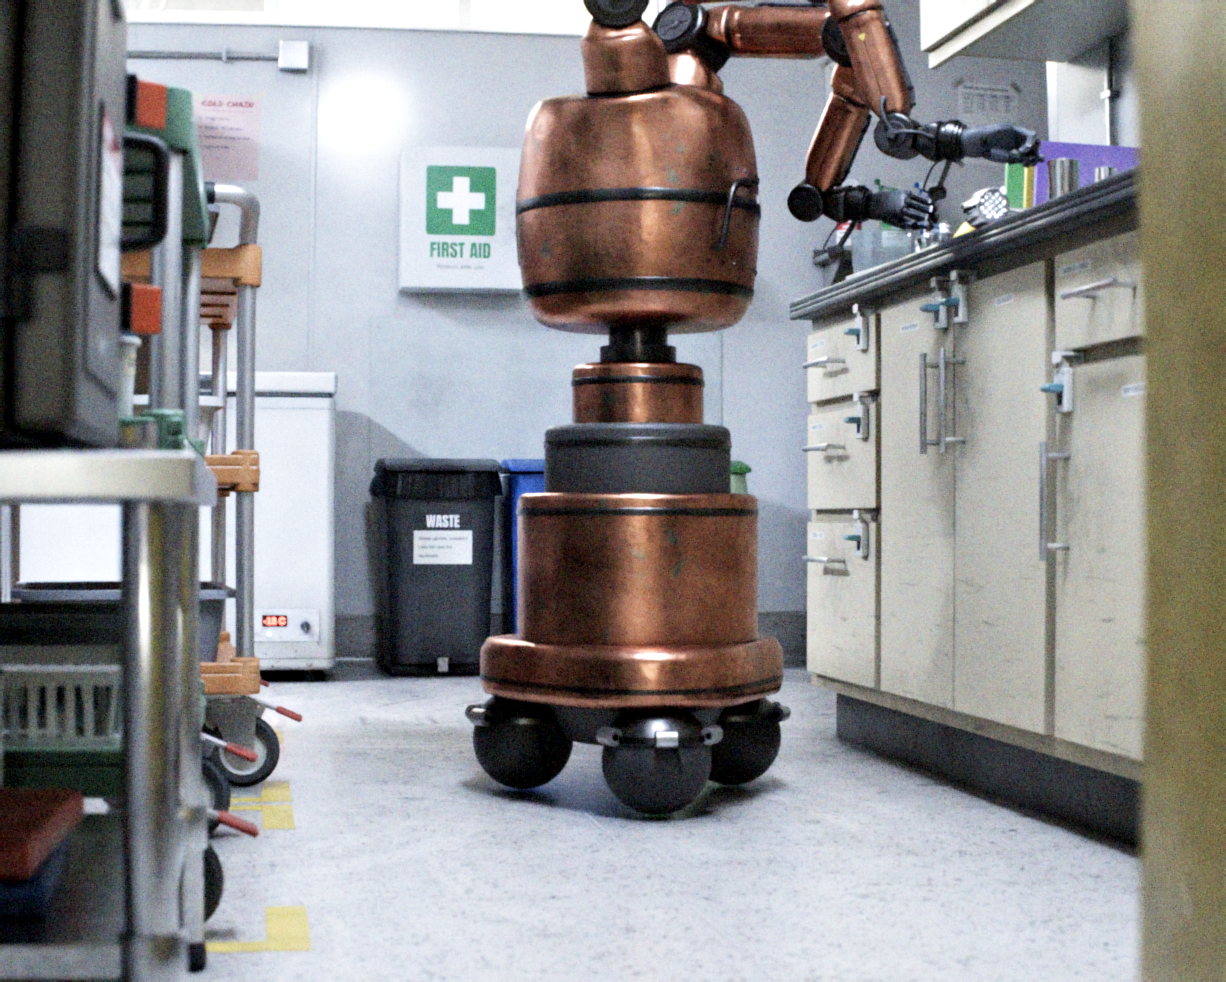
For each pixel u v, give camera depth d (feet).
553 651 9.881
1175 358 2.624
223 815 6.747
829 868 8.262
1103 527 8.528
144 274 10.354
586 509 9.859
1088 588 8.683
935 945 6.714
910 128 9.626
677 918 7.220
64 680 6.582
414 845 8.823
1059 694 8.993
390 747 12.636
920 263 10.649
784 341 20.576
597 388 10.173
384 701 15.828
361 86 19.728
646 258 9.850
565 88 20.135
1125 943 6.675
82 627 7.731
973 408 10.119
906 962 6.456
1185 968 2.544
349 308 19.704
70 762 6.479
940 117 20.924
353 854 8.559
